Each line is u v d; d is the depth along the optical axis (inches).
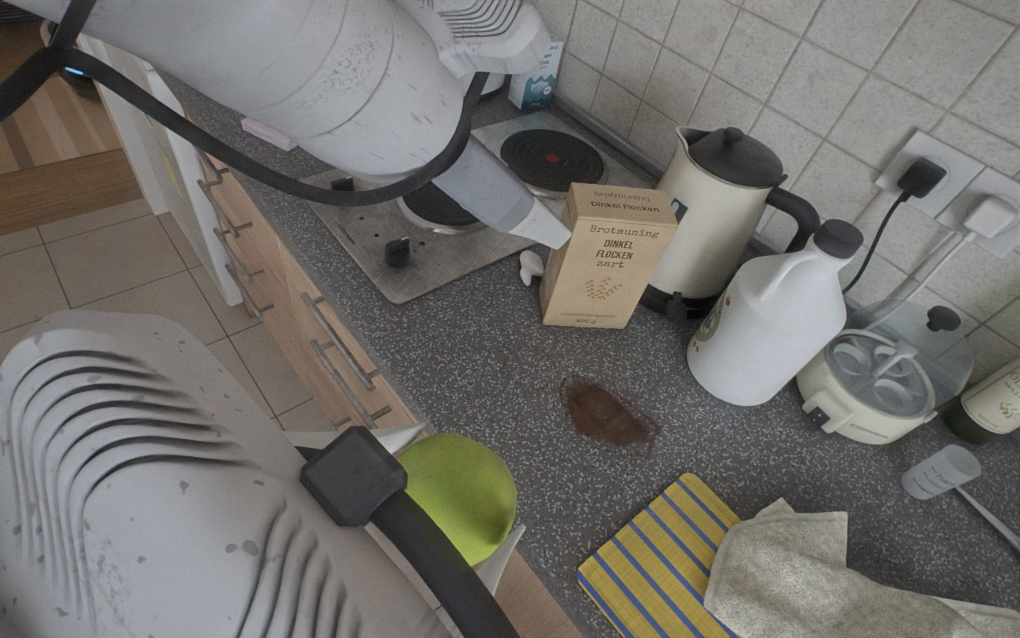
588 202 23.19
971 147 24.91
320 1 6.64
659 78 35.95
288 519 2.92
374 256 29.07
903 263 29.15
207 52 6.39
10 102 5.73
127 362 3.14
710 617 19.79
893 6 24.99
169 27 6.36
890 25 25.36
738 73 31.79
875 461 25.64
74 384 2.97
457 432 23.30
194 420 3.04
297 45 6.67
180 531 2.70
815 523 21.96
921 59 25.00
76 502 2.91
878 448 26.17
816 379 26.26
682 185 26.00
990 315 27.03
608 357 27.30
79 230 72.16
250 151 33.61
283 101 7.30
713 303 30.04
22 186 75.77
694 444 24.73
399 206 31.72
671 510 22.32
